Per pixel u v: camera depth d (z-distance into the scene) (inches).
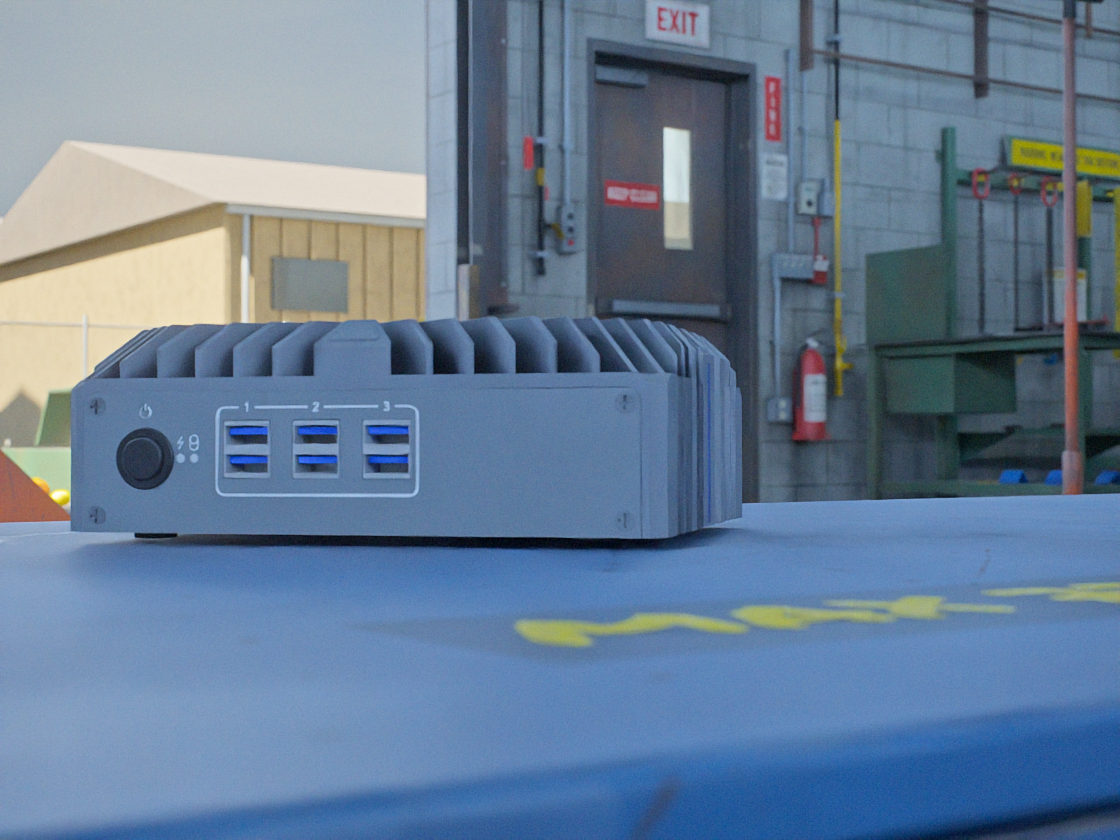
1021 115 358.39
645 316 311.78
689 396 19.48
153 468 19.13
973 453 340.33
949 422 335.97
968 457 341.38
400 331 19.03
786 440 321.78
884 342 322.11
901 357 323.69
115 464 19.34
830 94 329.11
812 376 318.12
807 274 322.34
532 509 18.21
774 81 321.25
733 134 320.93
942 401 315.26
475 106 279.56
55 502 88.85
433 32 289.05
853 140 332.21
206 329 19.49
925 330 313.67
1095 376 370.01
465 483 18.39
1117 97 375.31
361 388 18.68
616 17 301.67
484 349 18.74
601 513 18.04
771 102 320.77
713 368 20.90
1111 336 293.53
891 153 337.72
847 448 330.20
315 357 18.81
